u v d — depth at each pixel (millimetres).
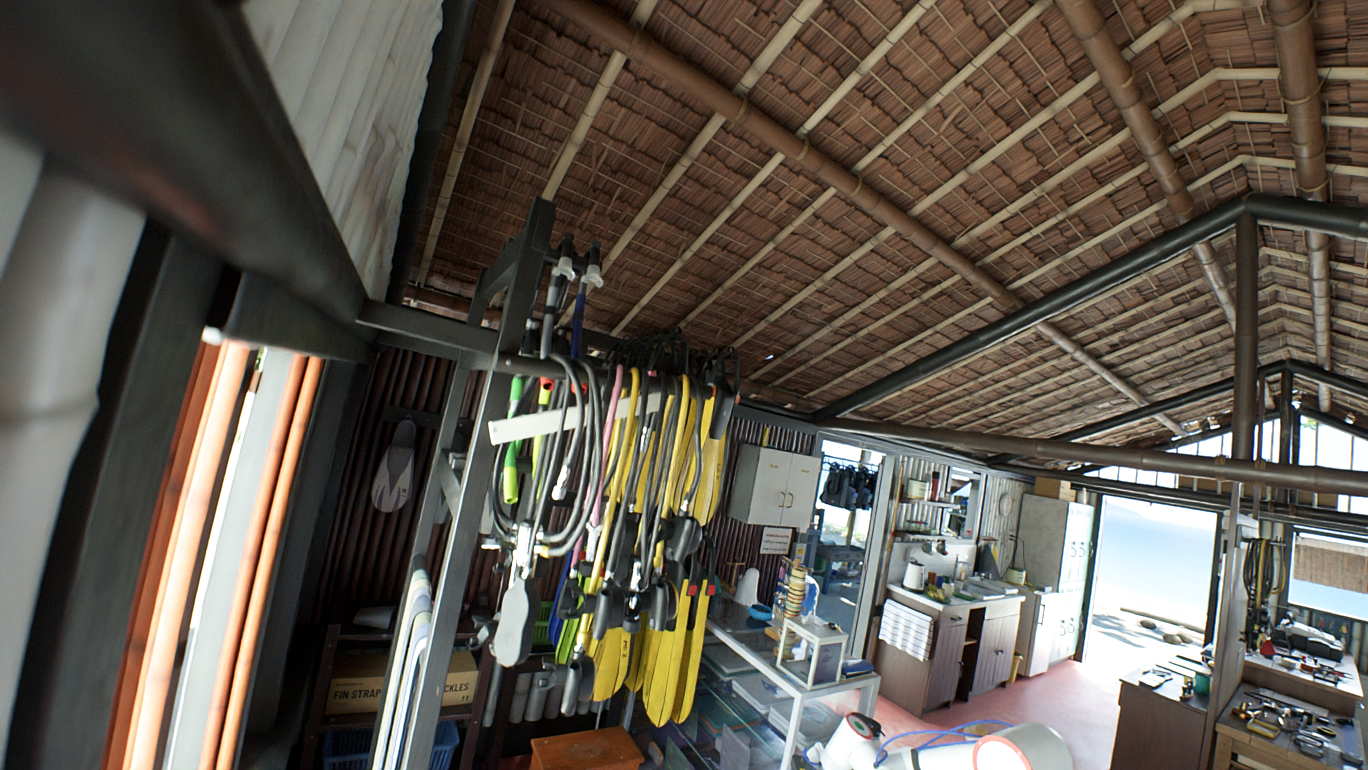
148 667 660
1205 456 1616
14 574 160
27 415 157
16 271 150
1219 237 2047
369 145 697
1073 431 4123
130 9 93
